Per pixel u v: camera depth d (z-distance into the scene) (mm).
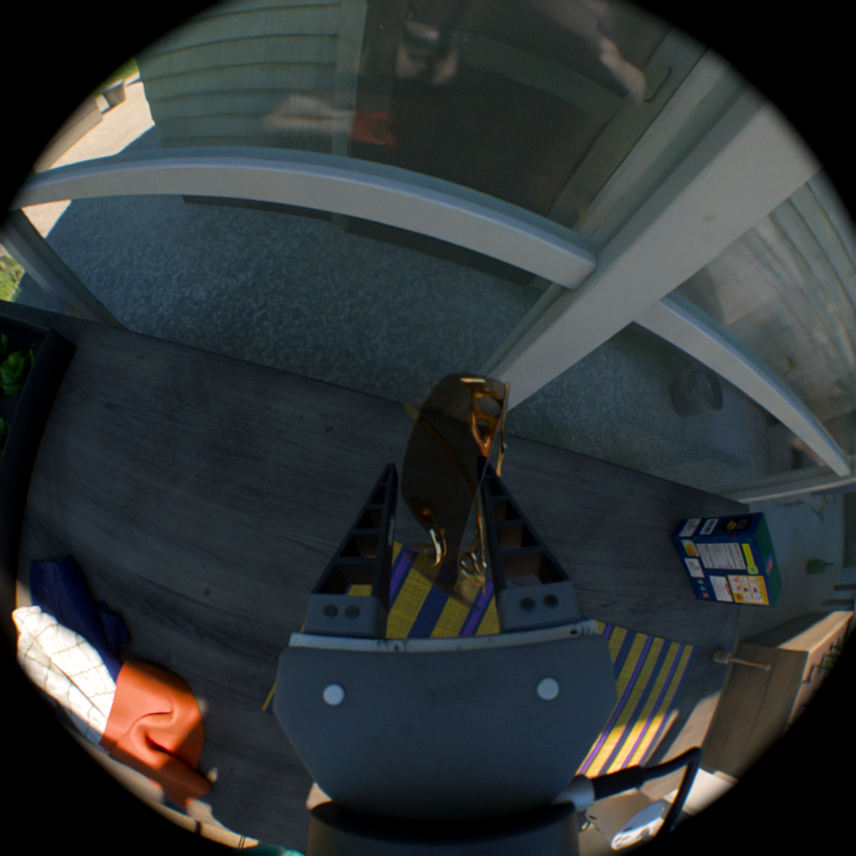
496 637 80
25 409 185
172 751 164
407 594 273
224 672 215
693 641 319
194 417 274
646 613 316
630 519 344
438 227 151
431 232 155
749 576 245
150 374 272
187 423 270
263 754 194
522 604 83
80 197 118
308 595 256
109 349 265
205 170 121
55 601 165
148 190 128
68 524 207
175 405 271
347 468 295
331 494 285
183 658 208
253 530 261
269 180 131
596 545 326
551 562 94
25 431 188
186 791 145
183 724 172
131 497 237
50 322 246
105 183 113
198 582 235
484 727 55
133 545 226
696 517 370
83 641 158
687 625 323
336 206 146
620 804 176
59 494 210
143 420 259
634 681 287
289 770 194
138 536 230
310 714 59
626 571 325
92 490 226
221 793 160
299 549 266
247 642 230
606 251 141
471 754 50
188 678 203
